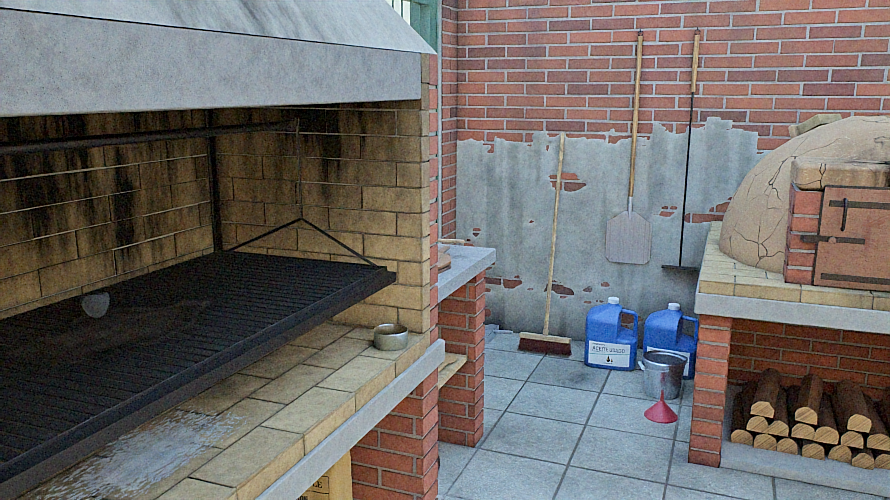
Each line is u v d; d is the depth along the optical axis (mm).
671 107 4093
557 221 4461
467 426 3214
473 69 4463
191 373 1377
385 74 1848
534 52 4307
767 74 3886
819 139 3068
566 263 4495
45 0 946
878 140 2918
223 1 1299
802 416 3035
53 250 1829
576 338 4571
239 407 1732
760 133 3955
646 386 3772
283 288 1932
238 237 2405
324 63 1573
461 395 3193
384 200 2181
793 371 3677
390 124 2123
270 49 1388
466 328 3125
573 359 4265
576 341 4564
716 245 3498
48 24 943
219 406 1737
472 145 4560
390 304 2247
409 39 2009
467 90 4503
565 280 4519
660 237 4257
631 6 4061
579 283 4491
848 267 2736
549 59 4284
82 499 1353
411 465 2341
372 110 2142
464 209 4668
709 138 4050
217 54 1249
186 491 1377
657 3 4014
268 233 2271
